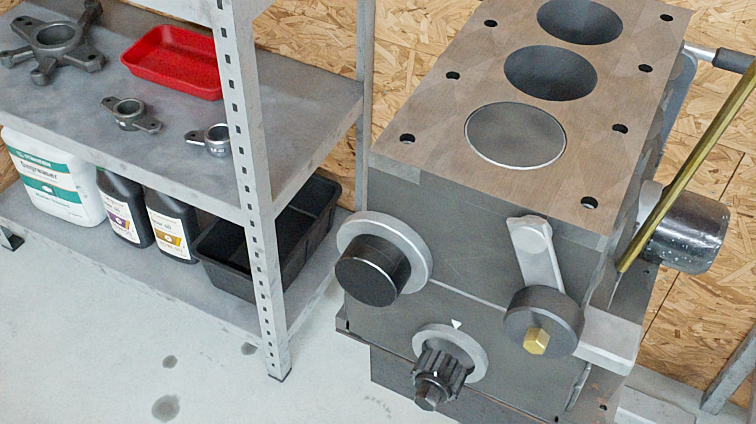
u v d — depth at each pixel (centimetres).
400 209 52.7
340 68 140.5
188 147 125.4
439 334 59.8
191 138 123.7
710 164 116.9
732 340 140.4
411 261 54.2
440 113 53.0
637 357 156.6
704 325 141.2
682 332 145.2
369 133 146.9
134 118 125.9
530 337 47.6
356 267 53.3
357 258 52.5
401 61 132.3
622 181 48.7
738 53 87.9
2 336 158.5
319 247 160.1
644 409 133.3
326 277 155.0
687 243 65.6
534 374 58.7
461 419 72.9
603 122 52.8
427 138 51.1
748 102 107.1
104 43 145.7
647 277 71.4
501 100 54.3
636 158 50.3
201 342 158.9
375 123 146.1
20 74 138.1
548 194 47.6
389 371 72.6
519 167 49.3
